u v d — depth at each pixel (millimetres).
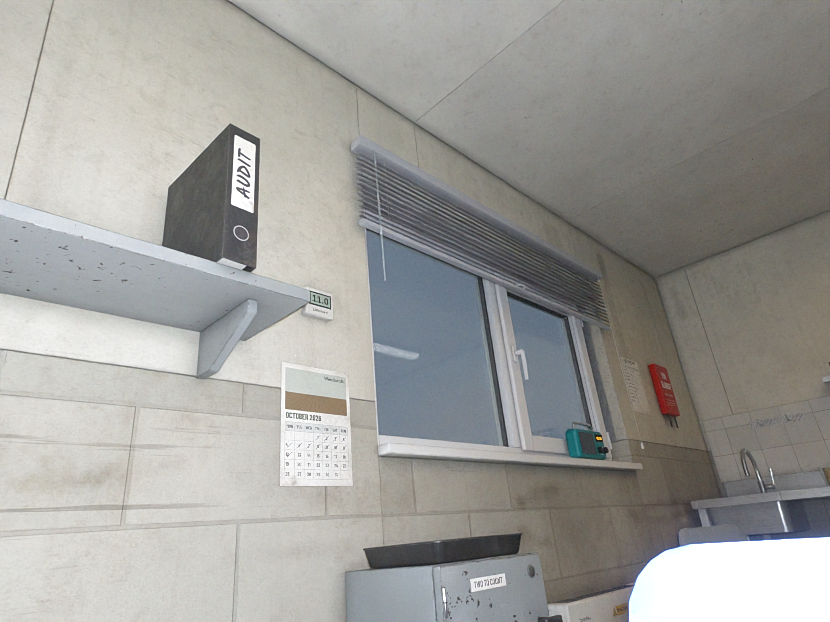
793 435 3050
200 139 1406
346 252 1650
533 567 1271
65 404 985
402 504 1462
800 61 2106
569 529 1985
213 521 1097
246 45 1654
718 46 1999
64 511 930
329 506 1299
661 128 2377
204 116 1442
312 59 1865
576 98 2164
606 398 2717
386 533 1392
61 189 1113
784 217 3197
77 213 1118
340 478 1347
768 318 3269
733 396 3306
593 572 1999
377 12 1741
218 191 1064
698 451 3220
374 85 2008
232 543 1109
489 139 2335
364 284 1657
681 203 2950
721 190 2871
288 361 1359
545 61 1981
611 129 2351
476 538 1194
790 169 2756
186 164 1348
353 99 1957
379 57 1898
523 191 2709
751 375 3264
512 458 1821
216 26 1591
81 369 1023
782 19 1920
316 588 1205
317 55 1868
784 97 2277
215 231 1028
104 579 938
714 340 3451
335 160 1765
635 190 2794
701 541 1436
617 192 2795
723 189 2864
